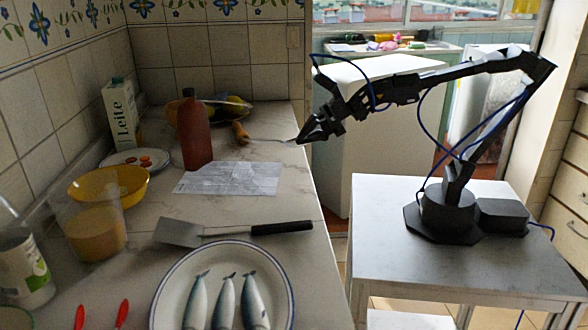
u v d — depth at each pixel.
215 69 1.461
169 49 1.410
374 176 1.195
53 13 0.871
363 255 0.860
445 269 0.815
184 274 0.624
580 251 1.706
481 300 0.781
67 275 0.649
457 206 0.887
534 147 1.819
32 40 0.782
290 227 0.734
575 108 1.679
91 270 0.659
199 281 0.607
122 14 1.320
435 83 0.804
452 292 0.782
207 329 0.537
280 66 1.478
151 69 1.439
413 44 2.760
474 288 0.766
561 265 0.818
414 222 0.956
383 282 0.793
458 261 0.837
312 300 0.591
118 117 1.046
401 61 2.300
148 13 1.346
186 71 1.454
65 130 0.898
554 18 1.645
